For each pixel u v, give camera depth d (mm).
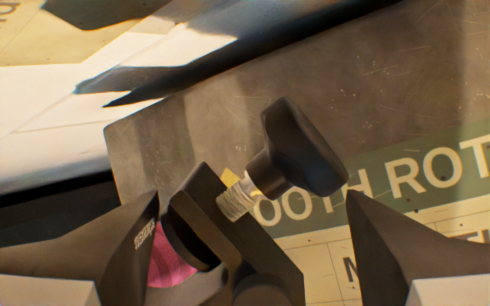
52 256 91
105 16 162
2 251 92
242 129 267
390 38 209
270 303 125
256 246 144
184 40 234
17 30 145
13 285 78
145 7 166
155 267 254
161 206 317
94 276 85
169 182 308
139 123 316
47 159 567
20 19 137
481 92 189
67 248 96
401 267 87
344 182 129
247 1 199
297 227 256
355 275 240
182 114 291
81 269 87
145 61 252
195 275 166
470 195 198
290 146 121
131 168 328
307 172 122
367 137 224
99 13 157
